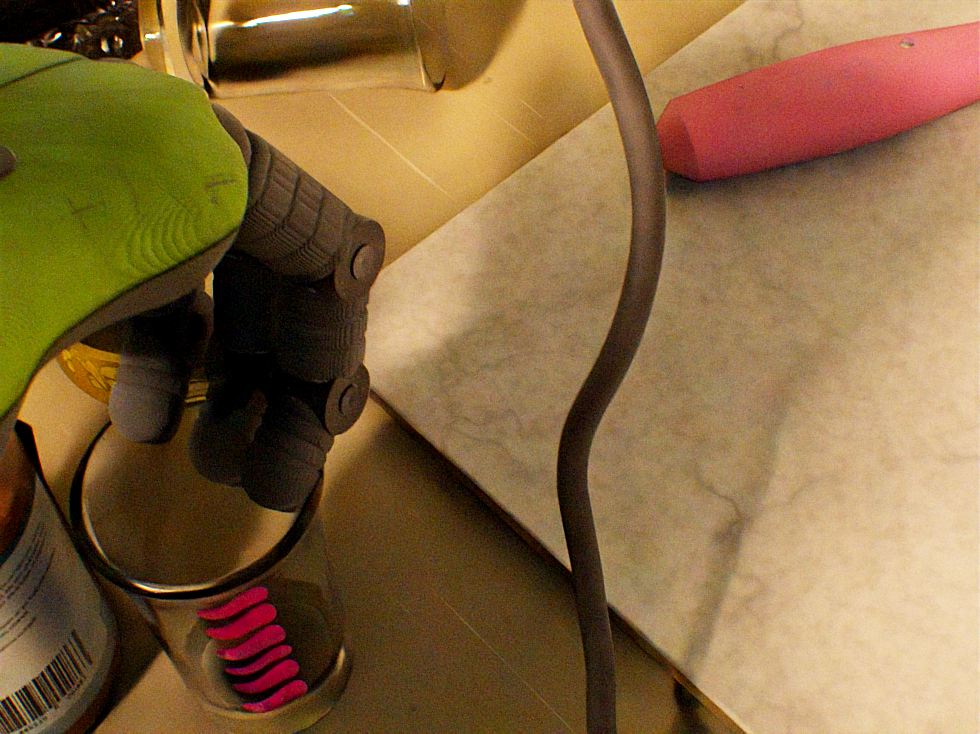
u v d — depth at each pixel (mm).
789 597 429
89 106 290
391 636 443
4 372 256
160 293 290
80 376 491
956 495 439
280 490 353
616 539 443
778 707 414
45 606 400
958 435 448
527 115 533
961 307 469
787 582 431
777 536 438
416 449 472
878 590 427
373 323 488
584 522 375
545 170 511
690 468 451
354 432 477
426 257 498
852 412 455
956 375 458
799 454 450
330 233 334
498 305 486
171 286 291
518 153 525
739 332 473
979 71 495
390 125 537
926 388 457
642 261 334
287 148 536
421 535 458
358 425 478
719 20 546
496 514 459
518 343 479
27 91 295
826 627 423
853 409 456
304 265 334
